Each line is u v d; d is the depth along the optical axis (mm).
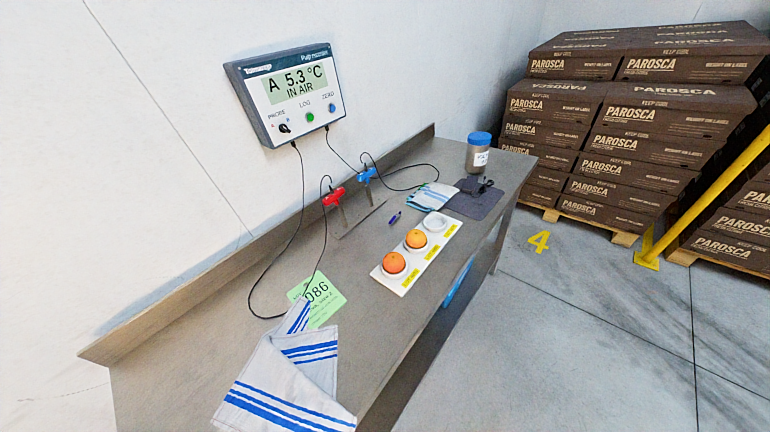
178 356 574
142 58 486
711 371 1096
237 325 617
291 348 550
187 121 574
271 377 512
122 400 516
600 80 1476
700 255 1409
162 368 557
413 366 1025
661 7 1784
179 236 647
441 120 1488
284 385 489
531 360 1213
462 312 1177
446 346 1311
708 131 1116
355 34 830
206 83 576
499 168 1024
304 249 797
